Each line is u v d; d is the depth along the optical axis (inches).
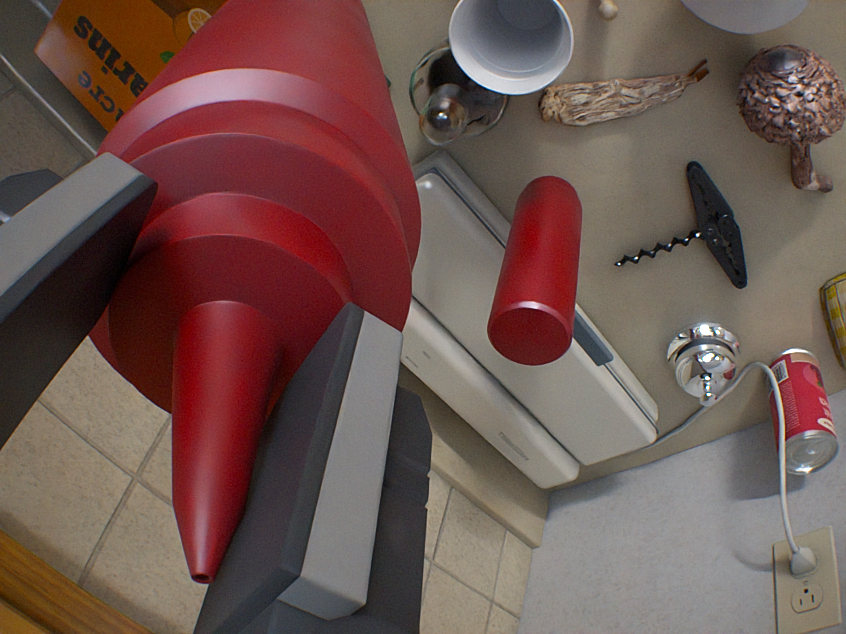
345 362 2.31
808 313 22.45
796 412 21.57
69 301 2.06
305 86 3.16
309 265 2.75
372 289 3.32
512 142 21.01
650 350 25.82
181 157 2.68
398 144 3.56
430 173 20.34
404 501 2.20
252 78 3.07
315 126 3.03
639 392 26.19
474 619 27.00
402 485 2.25
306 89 3.17
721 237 20.66
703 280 22.82
